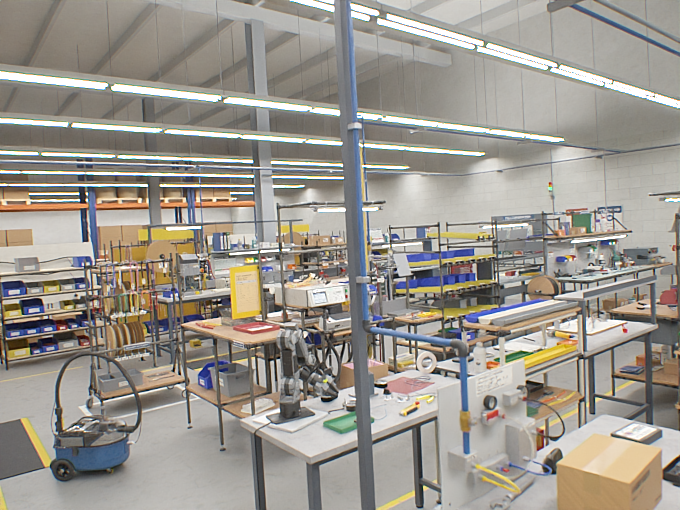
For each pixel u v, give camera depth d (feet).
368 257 17.619
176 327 19.445
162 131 24.413
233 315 14.375
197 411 17.372
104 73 43.067
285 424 7.939
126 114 57.426
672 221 29.819
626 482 4.612
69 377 22.703
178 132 24.869
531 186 36.778
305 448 7.114
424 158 44.807
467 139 41.135
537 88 36.134
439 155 43.485
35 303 26.534
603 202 32.883
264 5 32.128
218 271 27.920
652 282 13.485
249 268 14.678
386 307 16.863
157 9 30.242
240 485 12.004
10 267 30.352
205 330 14.367
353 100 6.115
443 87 42.626
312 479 7.021
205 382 15.402
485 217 40.024
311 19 34.263
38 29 33.366
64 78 15.716
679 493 5.340
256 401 13.545
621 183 31.926
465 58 40.702
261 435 7.852
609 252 28.319
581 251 26.076
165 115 56.308
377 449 13.590
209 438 14.956
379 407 8.598
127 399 19.089
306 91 51.579
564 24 34.246
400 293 22.824
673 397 15.984
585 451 5.288
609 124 32.478
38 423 16.896
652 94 22.129
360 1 12.081
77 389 20.736
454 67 41.602
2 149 26.799
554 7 8.928
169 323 24.267
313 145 57.293
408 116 25.109
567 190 34.709
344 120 6.211
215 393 14.861
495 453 5.749
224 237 27.180
